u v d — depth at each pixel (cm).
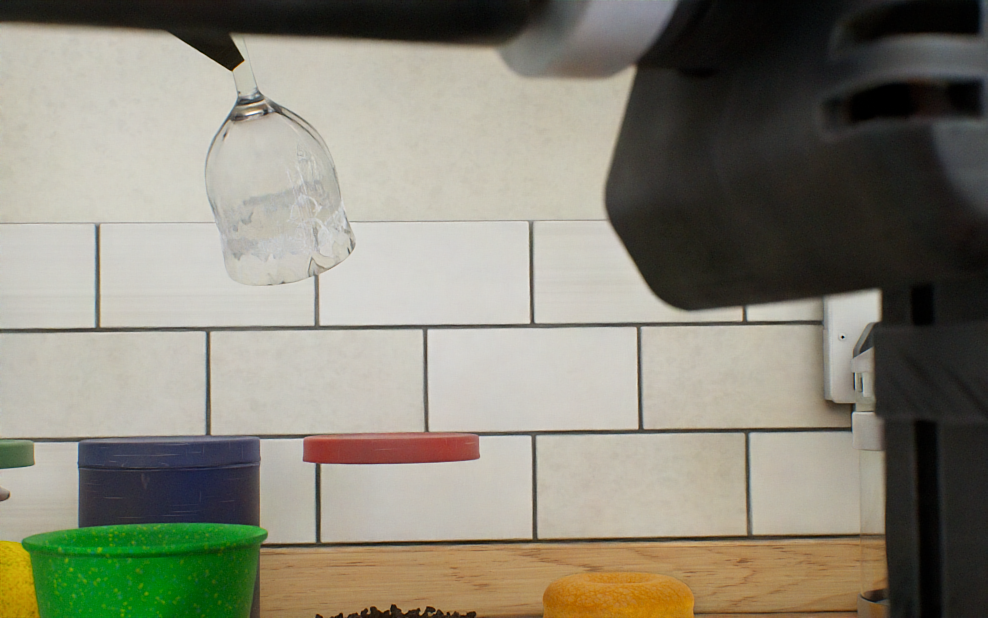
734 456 104.0
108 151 104.2
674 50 22.9
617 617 87.0
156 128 104.4
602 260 104.3
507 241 104.0
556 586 90.4
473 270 103.8
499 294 103.8
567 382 103.7
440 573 102.0
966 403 24.1
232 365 102.7
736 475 104.0
